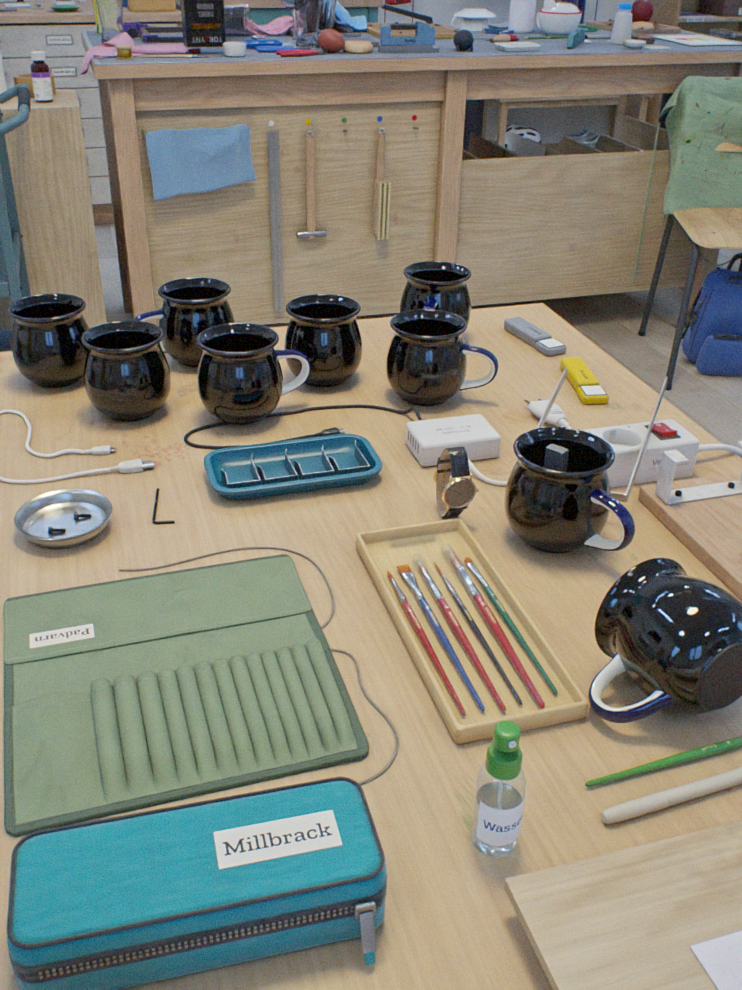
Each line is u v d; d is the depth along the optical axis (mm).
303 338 1172
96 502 955
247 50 2744
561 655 787
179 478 1019
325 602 842
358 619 822
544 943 537
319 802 587
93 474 1023
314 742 691
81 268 2718
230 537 926
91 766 672
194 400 1179
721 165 3034
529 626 798
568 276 3243
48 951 506
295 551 903
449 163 2896
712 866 582
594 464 913
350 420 1140
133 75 2512
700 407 2894
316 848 558
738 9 5155
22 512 928
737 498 970
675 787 670
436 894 595
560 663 754
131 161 2645
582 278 3261
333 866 548
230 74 2576
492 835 605
